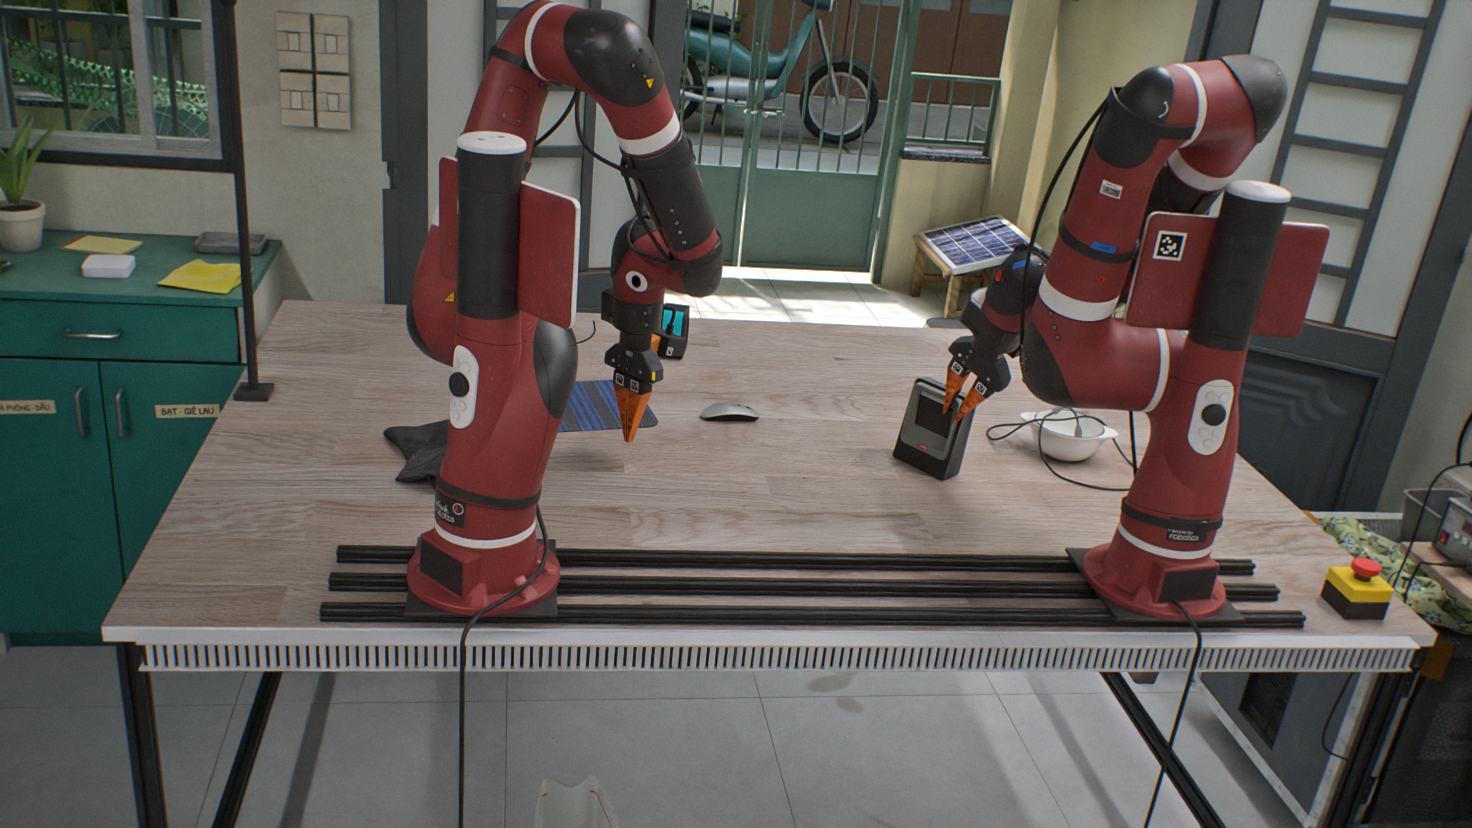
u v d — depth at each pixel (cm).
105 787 254.9
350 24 281.7
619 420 232.4
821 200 589.8
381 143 293.6
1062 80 563.1
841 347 278.5
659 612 172.2
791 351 273.4
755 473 218.0
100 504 276.2
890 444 234.1
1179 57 464.3
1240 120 157.8
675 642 170.0
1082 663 179.8
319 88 283.7
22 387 262.8
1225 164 167.0
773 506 207.5
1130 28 501.9
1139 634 182.7
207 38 283.1
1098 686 319.2
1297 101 302.9
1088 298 170.0
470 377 158.9
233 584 172.4
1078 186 165.5
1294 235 170.6
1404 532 279.5
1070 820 272.5
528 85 173.7
